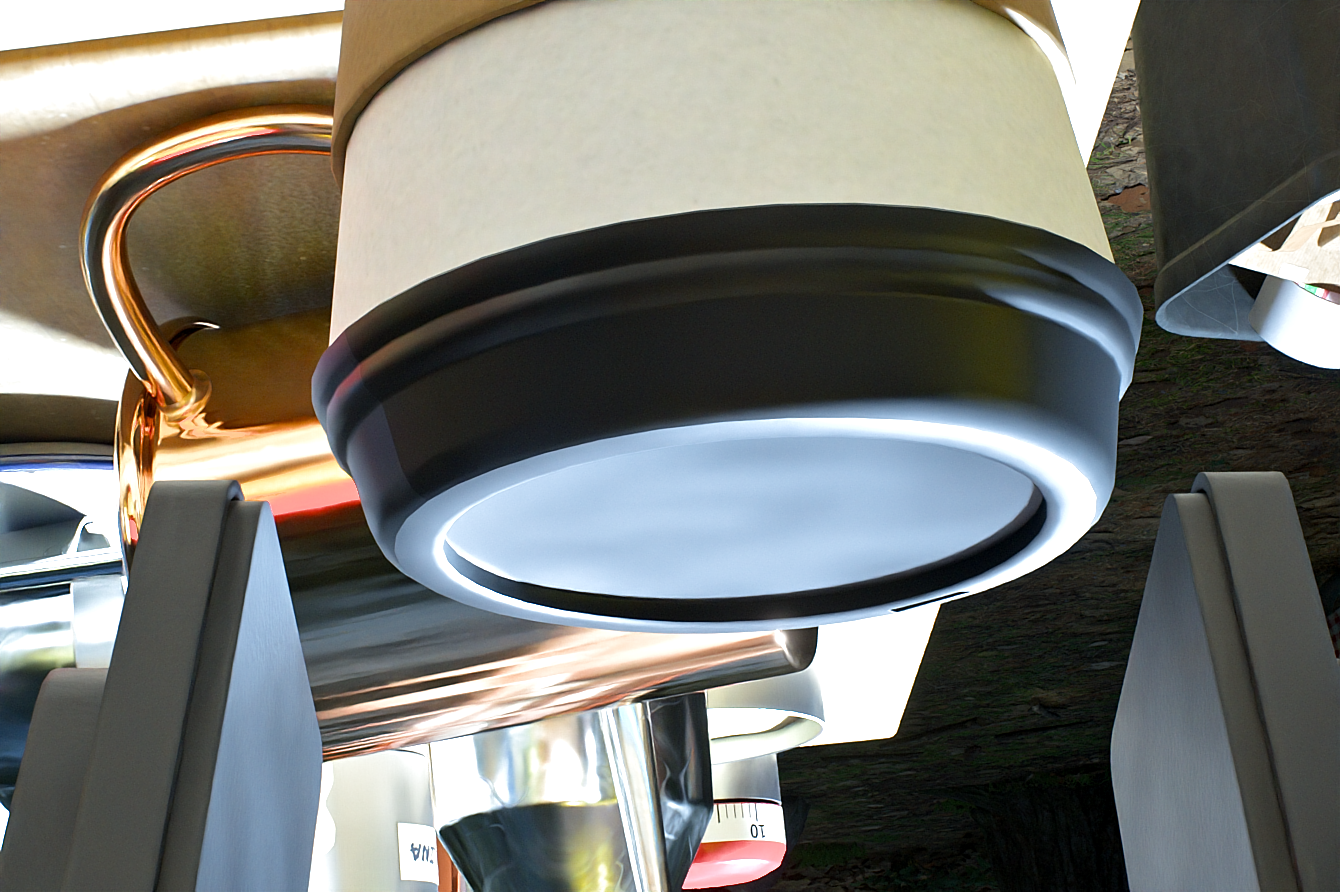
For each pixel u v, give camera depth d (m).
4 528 0.503
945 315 0.146
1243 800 0.116
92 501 0.489
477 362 0.149
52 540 0.483
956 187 0.149
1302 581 0.126
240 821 0.126
